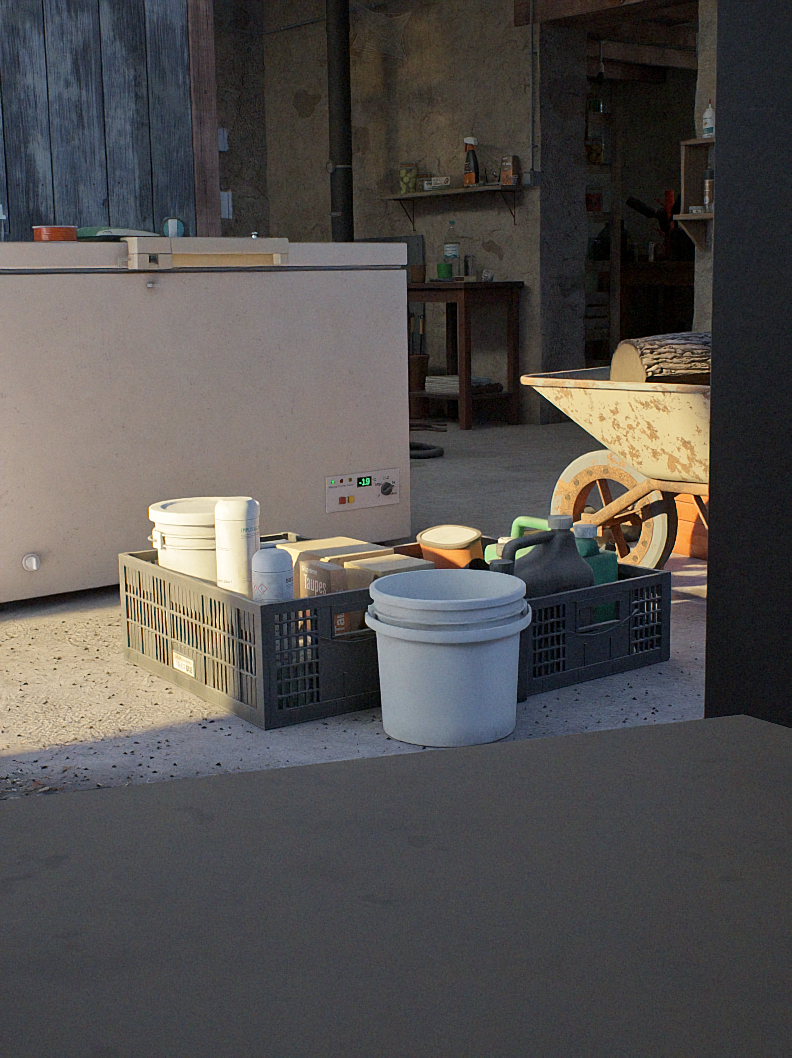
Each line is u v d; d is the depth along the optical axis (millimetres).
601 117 7706
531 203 7358
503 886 206
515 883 208
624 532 4155
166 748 2396
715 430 368
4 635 3190
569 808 247
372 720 2521
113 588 3663
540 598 2641
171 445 3606
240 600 2501
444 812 241
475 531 3132
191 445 3642
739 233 355
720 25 352
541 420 7509
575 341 7612
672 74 10505
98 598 3549
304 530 3896
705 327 6587
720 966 181
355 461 3977
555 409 7562
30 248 3307
